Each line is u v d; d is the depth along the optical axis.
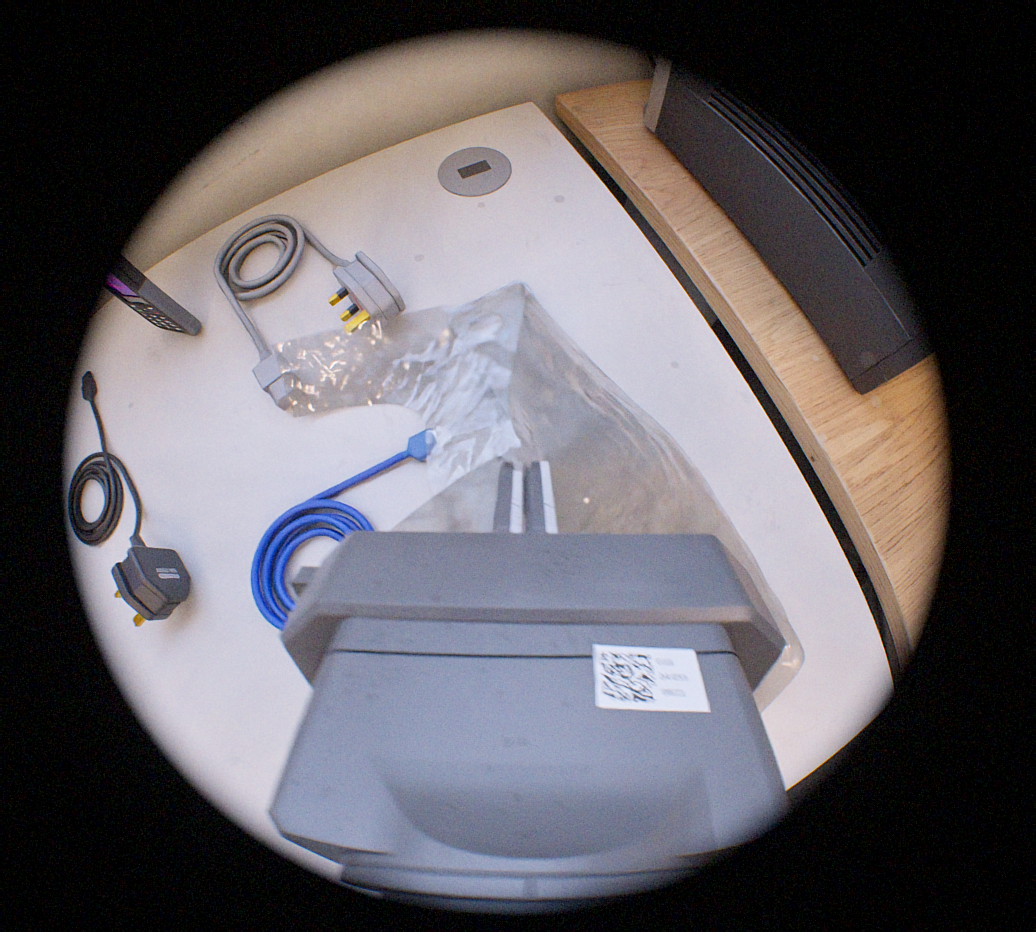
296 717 0.258
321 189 0.371
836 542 0.270
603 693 0.063
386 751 0.056
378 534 0.094
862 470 0.282
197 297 0.347
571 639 0.072
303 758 0.054
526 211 0.350
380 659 0.069
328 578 0.083
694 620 0.074
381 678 0.066
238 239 0.361
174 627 0.275
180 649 0.271
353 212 0.360
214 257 0.358
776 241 0.299
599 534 0.093
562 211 0.348
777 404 0.318
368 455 0.301
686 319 0.317
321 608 0.077
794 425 0.309
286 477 0.300
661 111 0.334
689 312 0.319
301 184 0.375
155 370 0.330
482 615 0.076
